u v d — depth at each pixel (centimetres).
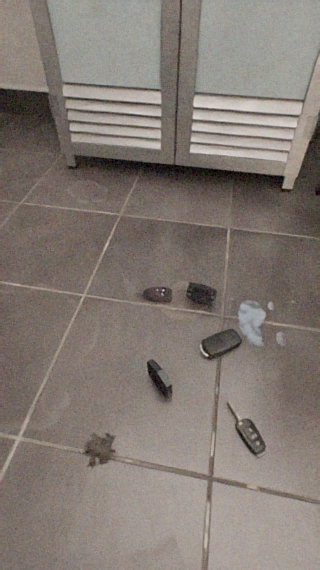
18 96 138.1
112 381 59.1
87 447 51.3
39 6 78.8
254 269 79.2
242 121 88.4
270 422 54.5
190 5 73.6
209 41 78.1
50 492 47.4
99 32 80.8
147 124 93.6
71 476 48.8
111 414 55.1
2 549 43.3
